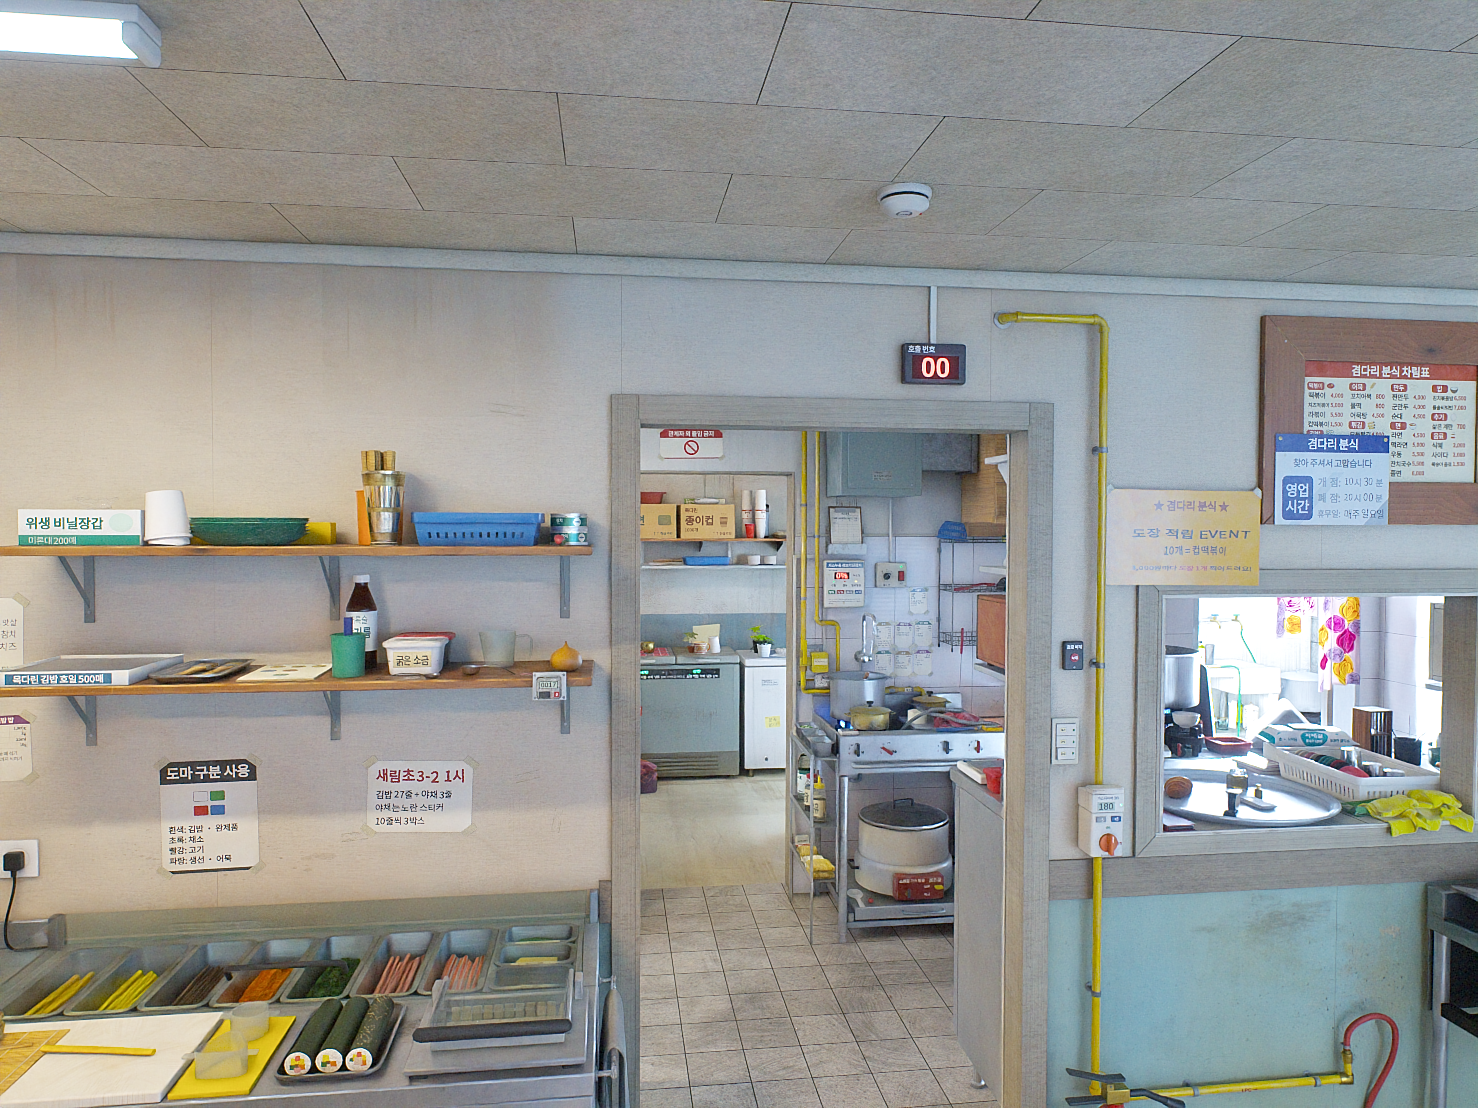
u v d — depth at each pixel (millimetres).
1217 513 2580
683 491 7506
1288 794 2956
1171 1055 2622
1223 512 2582
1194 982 2625
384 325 2304
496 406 2344
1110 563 2544
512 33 1291
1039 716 2531
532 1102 1717
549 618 2373
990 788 2986
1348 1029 2642
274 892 2305
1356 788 2837
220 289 2254
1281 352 2585
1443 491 2660
